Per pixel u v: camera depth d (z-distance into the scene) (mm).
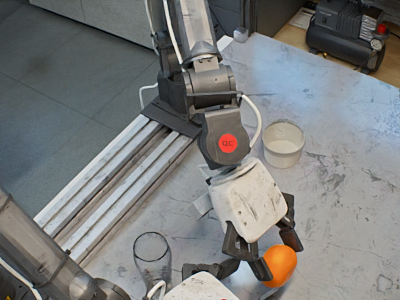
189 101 763
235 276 924
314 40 2019
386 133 1132
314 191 1038
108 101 2405
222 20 2062
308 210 1010
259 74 1273
